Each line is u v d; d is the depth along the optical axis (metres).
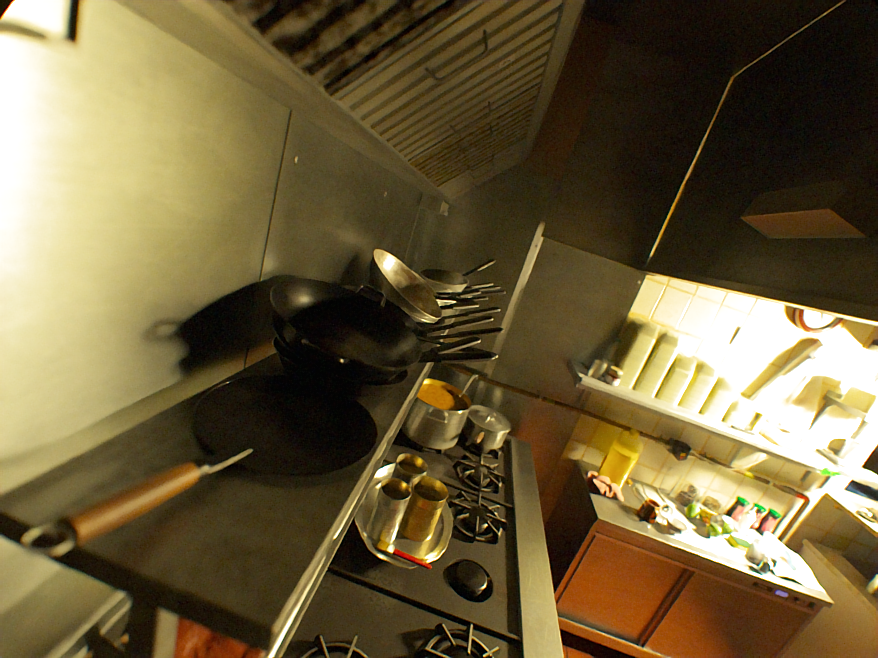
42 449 0.397
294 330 0.602
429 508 1.203
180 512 0.381
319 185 0.786
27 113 0.292
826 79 1.140
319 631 0.937
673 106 1.819
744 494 2.272
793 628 1.875
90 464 0.397
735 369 2.096
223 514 0.395
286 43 0.398
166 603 0.320
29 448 0.383
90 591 0.533
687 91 1.796
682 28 1.552
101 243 0.386
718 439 2.209
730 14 1.389
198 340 0.585
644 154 1.889
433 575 1.196
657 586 1.946
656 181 1.912
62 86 0.308
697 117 1.817
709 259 1.442
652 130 1.857
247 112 0.520
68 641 0.520
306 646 0.897
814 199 0.845
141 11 0.330
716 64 1.702
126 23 0.337
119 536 0.339
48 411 0.391
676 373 1.949
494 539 1.409
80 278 0.378
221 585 0.330
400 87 0.606
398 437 1.862
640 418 2.243
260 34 0.367
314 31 0.411
